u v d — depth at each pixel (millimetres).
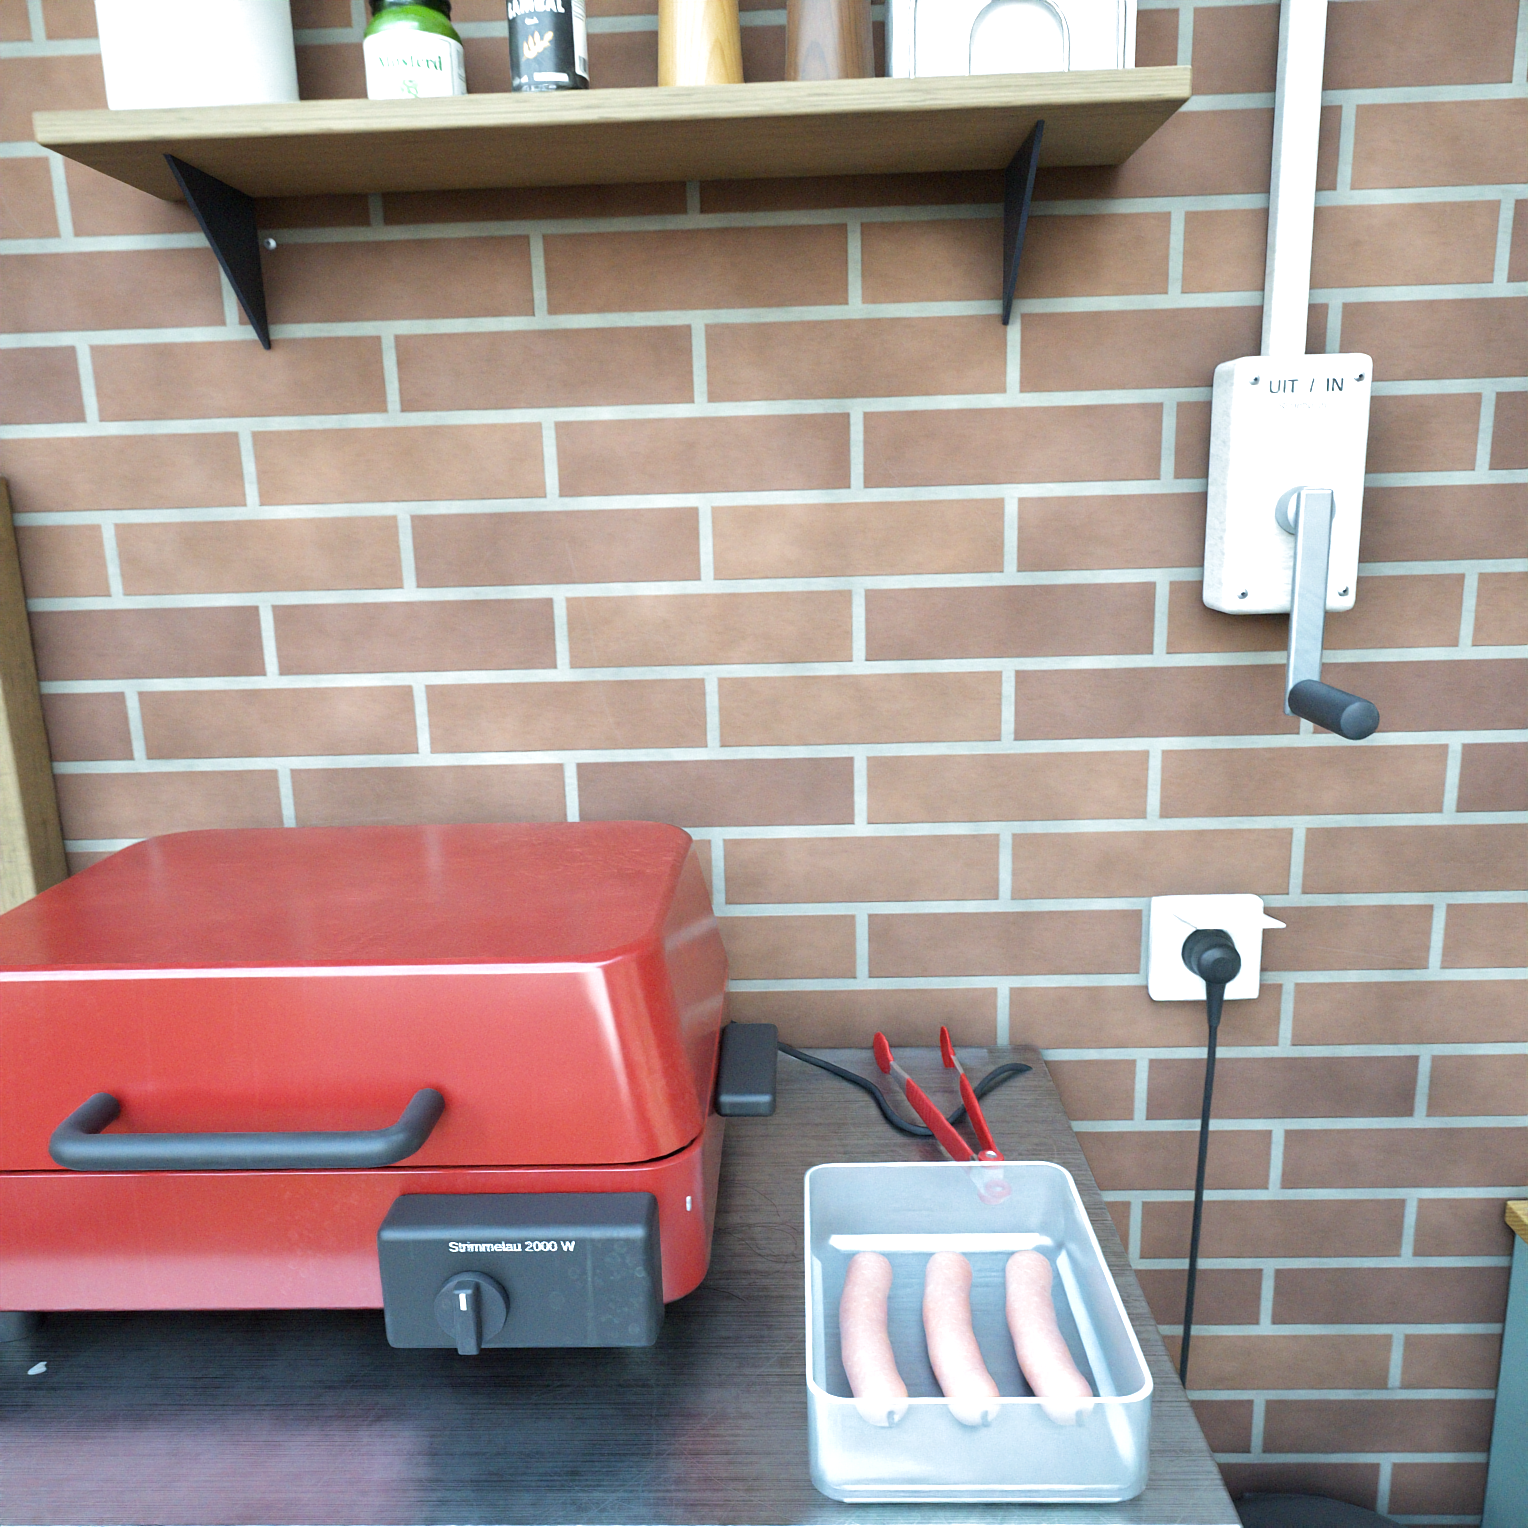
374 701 932
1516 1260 995
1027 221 846
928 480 885
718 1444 578
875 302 860
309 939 638
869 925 960
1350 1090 978
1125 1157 997
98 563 915
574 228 855
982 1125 809
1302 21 795
